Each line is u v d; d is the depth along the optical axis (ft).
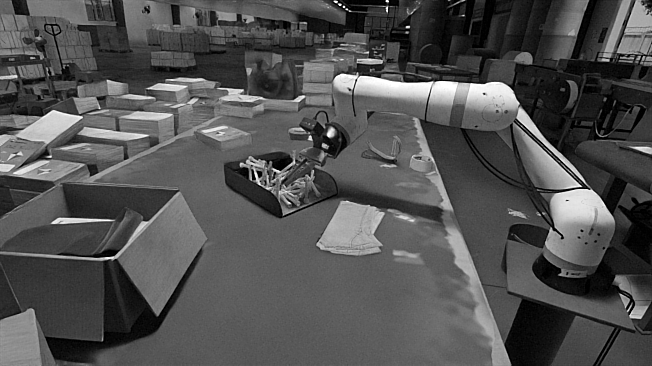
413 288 2.534
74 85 21.083
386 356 1.981
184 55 33.543
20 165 4.670
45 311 1.817
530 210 9.223
